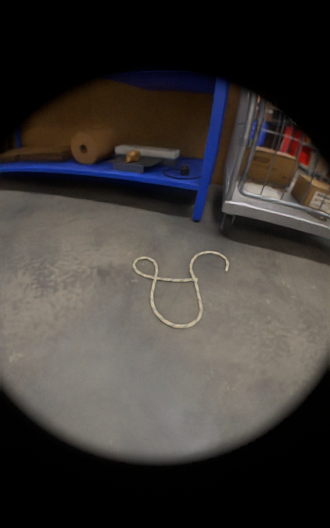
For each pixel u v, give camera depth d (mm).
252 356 373
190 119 1056
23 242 643
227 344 394
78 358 354
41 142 1451
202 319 441
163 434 265
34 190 1067
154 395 313
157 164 954
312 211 528
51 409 276
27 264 554
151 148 925
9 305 433
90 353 364
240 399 308
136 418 282
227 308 469
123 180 1238
